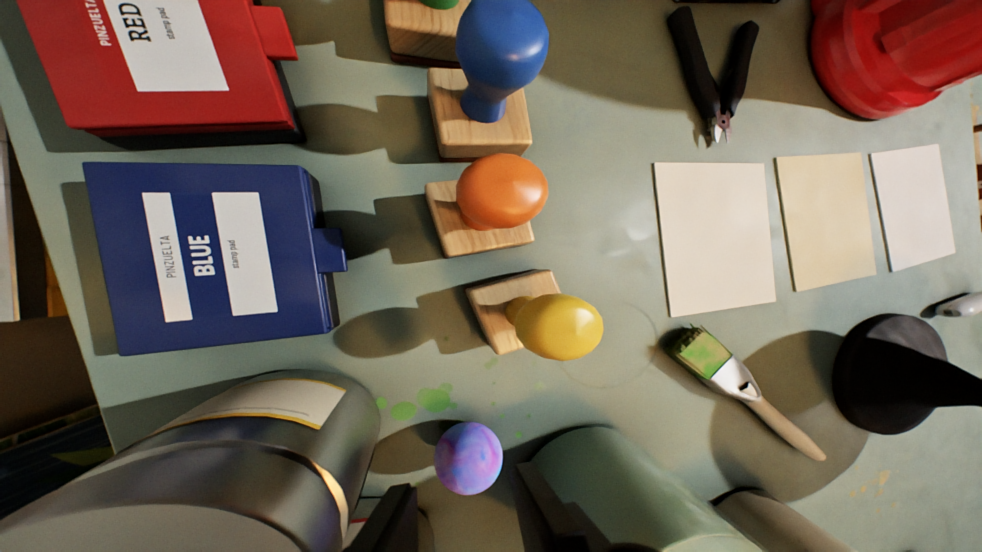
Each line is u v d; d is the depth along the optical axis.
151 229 0.097
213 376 0.119
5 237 0.174
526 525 0.053
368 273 0.133
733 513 0.176
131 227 0.096
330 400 0.106
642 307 0.170
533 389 0.154
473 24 0.079
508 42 0.080
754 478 0.196
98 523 0.051
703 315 0.182
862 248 0.216
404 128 0.135
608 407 0.166
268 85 0.105
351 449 0.094
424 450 0.141
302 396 0.101
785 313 0.200
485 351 0.147
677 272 0.174
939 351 0.213
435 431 0.142
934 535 0.251
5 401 0.508
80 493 0.055
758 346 0.194
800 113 0.199
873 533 0.230
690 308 0.177
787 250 0.199
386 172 0.134
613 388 0.167
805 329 0.205
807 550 0.150
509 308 0.124
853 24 0.180
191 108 0.099
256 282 0.105
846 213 0.211
